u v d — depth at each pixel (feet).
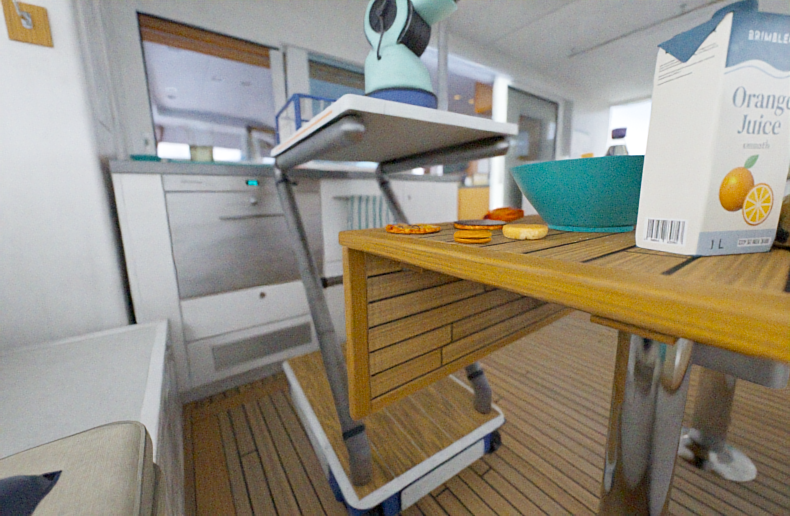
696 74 0.816
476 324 2.602
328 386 3.443
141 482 1.004
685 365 1.174
